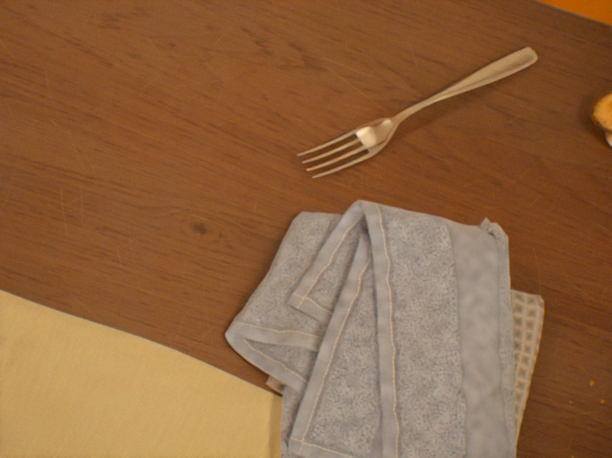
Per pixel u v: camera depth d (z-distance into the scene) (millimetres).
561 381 962
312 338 945
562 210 1019
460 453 896
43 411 943
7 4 1085
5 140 1033
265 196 1019
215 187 1021
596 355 971
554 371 965
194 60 1067
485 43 1080
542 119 1052
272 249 1001
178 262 994
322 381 924
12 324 970
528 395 957
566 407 954
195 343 968
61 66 1062
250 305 967
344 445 909
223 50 1071
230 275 991
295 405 932
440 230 944
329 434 913
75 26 1078
